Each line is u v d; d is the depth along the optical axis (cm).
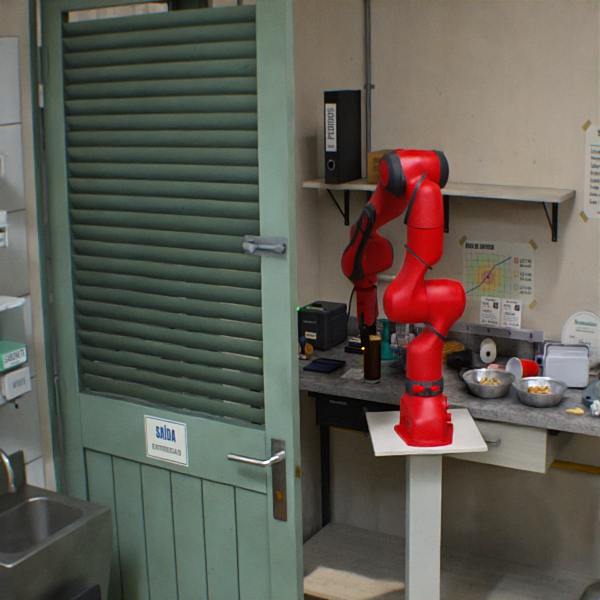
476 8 367.4
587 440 380.4
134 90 250.9
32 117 264.2
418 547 308.6
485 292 388.5
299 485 248.9
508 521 403.0
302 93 395.9
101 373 276.7
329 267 419.4
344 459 434.4
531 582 377.5
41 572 235.2
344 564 394.6
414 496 304.9
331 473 439.0
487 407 323.9
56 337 280.1
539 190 360.8
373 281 336.2
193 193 247.8
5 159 255.9
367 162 379.4
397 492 425.0
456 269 392.6
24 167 263.7
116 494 280.7
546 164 367.0
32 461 276.3
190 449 261.7
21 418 270.8
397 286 291.8
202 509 265.0
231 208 242.1
